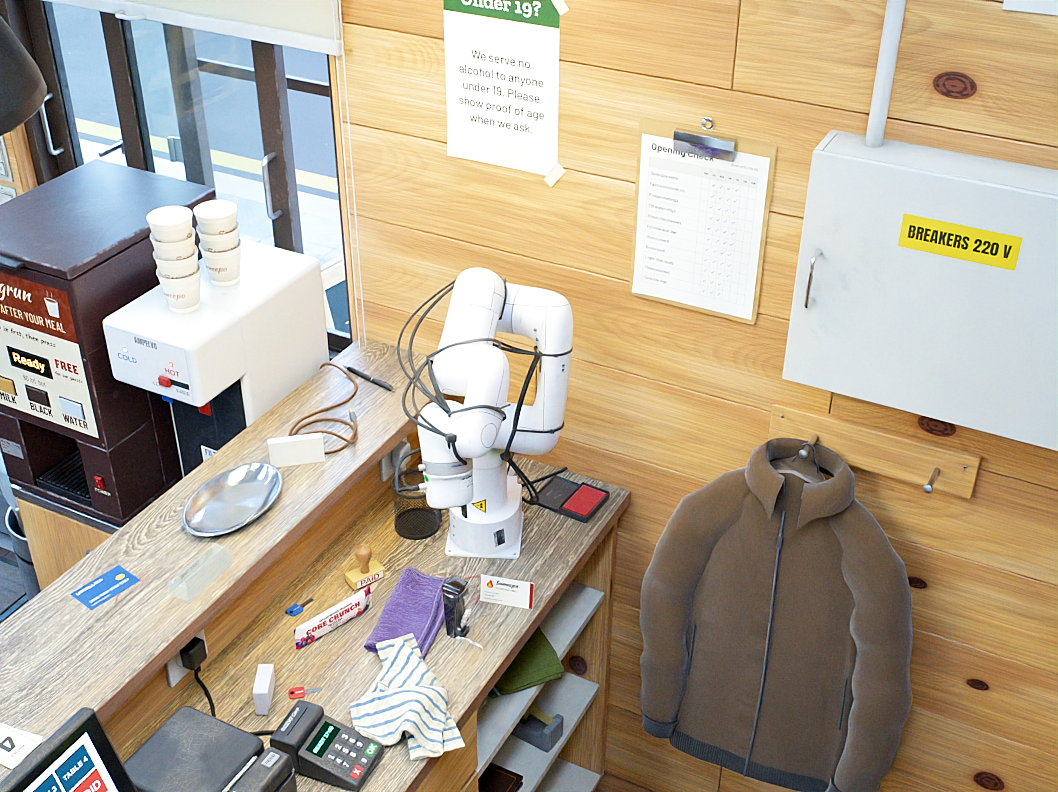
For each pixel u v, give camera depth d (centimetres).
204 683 196.6
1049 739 222.1
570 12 196.6
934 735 233.7
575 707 260.4
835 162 178.4
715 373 217.0
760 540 213.3
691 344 216.3
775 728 228.3
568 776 280.1
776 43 183.9
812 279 185.5
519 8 200.2
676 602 227.3
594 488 236.8
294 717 182.8
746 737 232.5
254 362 225.5
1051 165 174.3
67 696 171.4
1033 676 217.1
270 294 224.9
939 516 210.2
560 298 203.0
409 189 228.3
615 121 202.2
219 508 205.3
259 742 169.7
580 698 262.4
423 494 220.8
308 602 211.8
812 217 184.1
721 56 188.7
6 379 235.3
